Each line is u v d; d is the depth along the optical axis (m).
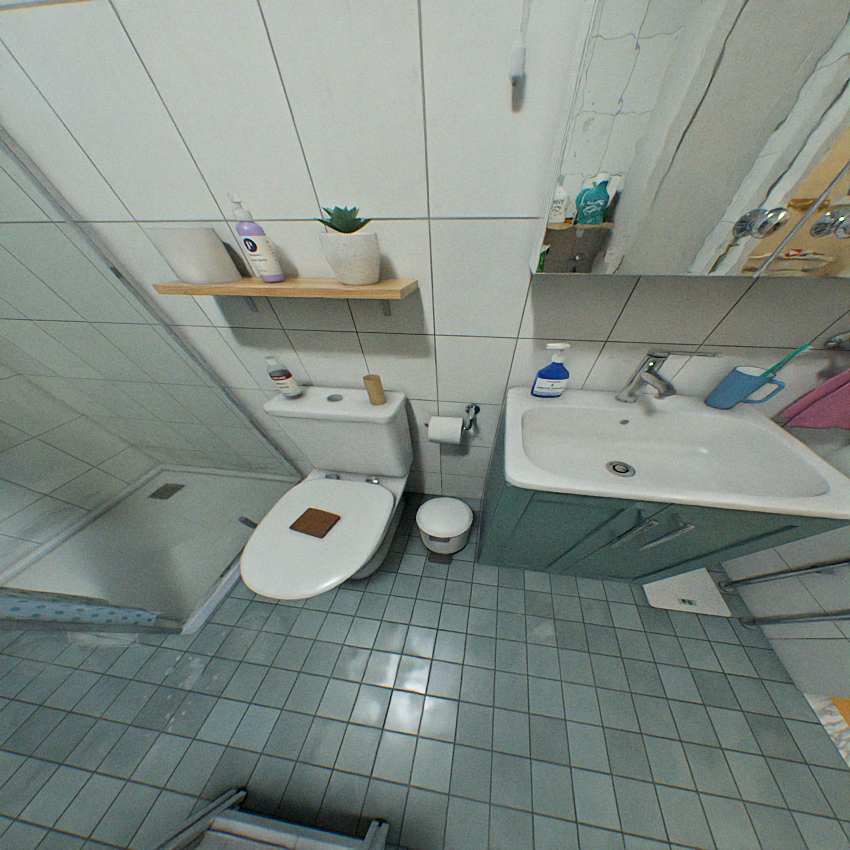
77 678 0.850
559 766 0.708
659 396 0.559
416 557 1.154
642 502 0.499
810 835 0.626
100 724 0.771
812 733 0.751
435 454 1.112
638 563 0.805
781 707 0.792
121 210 0.542
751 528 0.540
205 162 0.466
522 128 0.392
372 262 0.490
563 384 0.675
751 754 0.722
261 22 0.349
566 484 0.476
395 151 0.427
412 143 0.417
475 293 0.584
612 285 0.538
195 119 0.426
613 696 0.812
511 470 0.504
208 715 0.784
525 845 0.618
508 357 0.701
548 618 0.973
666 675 0.849
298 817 0.649
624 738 0.745
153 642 0.923
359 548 0.750
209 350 0.812
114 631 0.718
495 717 0.778
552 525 0.656
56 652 0.902
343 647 0.909
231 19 0.350
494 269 0.542
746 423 0.627
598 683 0.835
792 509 0.437
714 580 1.073
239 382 0.910
